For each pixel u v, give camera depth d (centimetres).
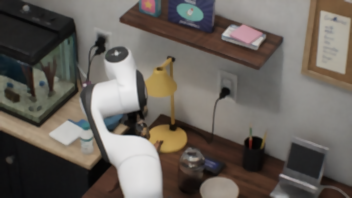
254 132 299.3
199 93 303.4
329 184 288.4
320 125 281.2
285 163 284.4
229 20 276.5
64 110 318.1
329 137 281.9
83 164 295.4
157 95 280.5
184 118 314.5
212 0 262.4
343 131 277.2
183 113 313.4
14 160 318.0
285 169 285.0
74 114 316.2
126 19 276.3
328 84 270.2
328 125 279.4
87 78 316.9
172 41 296.7
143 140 209.5
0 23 305.0
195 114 310.3
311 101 277.8
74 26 312.7
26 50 291.3
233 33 264.8
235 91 292.9
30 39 296.8
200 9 266.7
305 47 264.9
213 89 298.7
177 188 286.5
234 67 287.9
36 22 304.0
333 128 278.9
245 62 258.7
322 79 268.0
